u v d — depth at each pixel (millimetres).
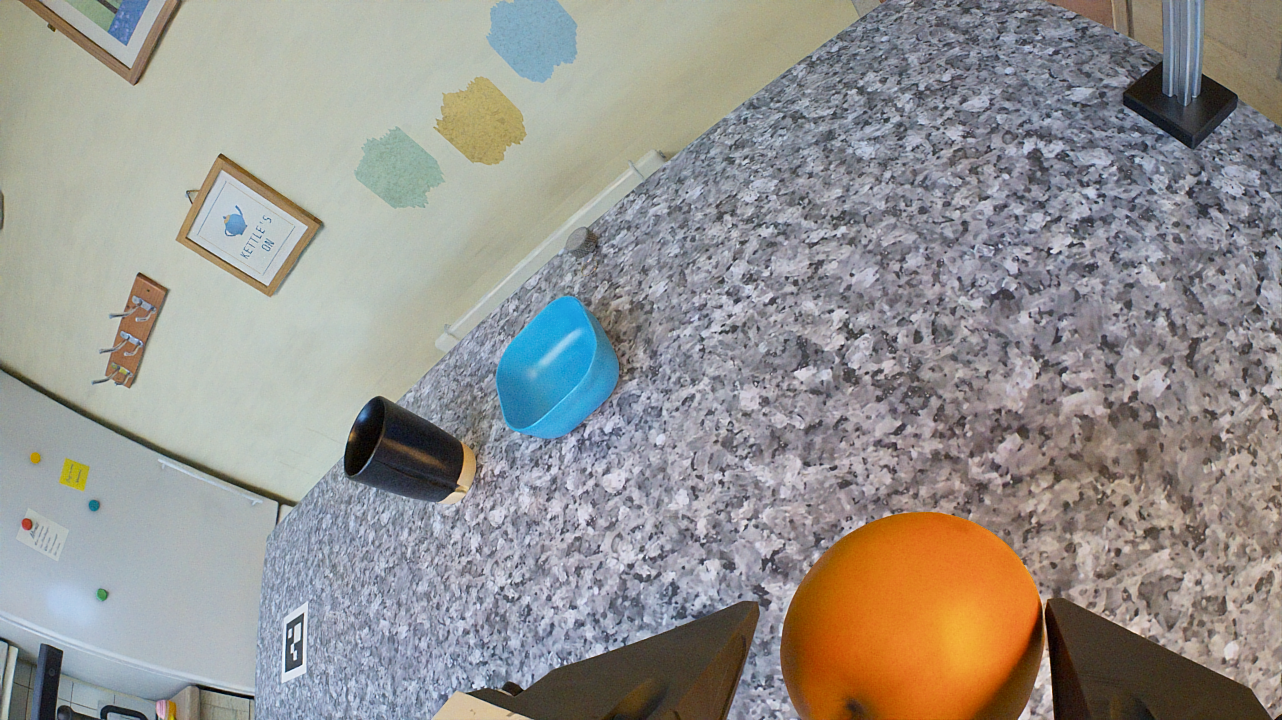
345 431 1290
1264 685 95
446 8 695
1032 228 257
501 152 900
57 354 821
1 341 720
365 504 576
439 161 877
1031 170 270
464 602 398
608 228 513
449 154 874
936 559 102
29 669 706
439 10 693
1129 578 159
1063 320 227
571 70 826
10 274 644
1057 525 191
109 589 786
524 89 829
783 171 402
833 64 427
